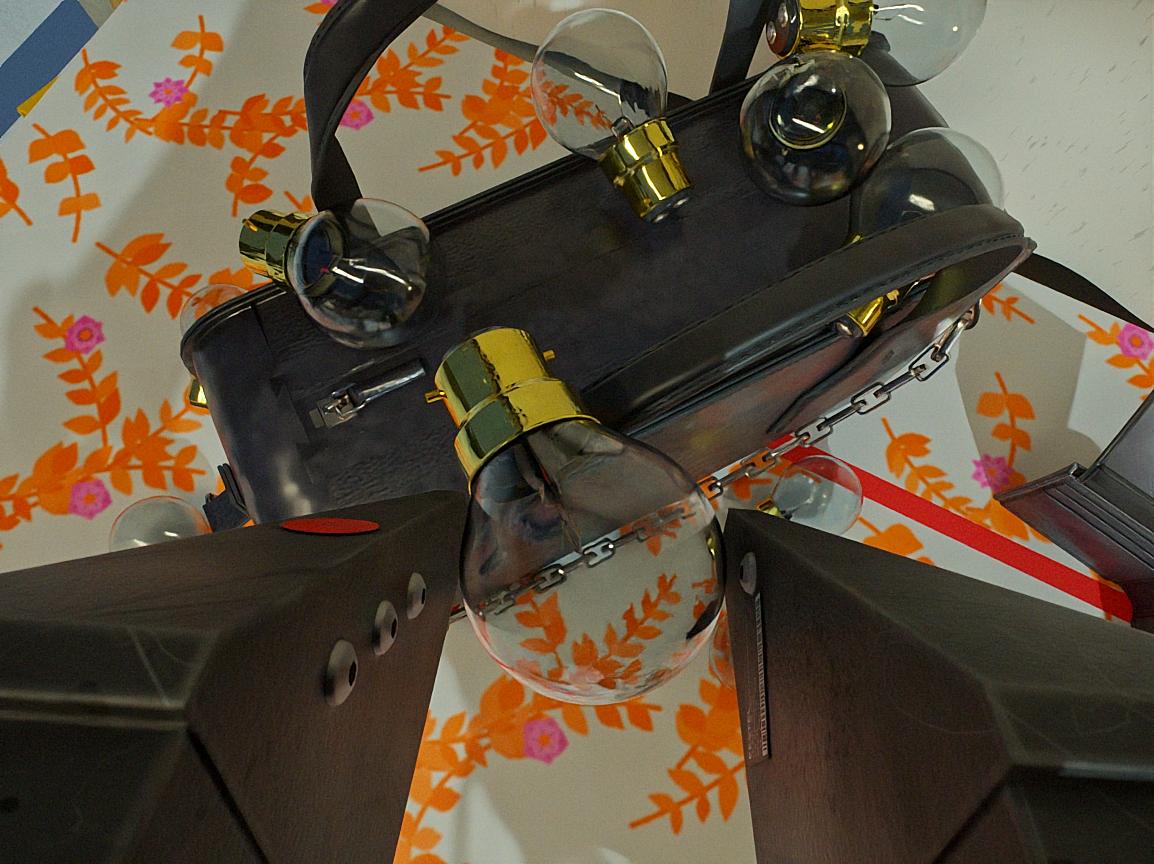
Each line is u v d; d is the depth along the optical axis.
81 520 0.426
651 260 0.265
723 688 0.411
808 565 0.084
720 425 0.283
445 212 0.269
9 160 0.487
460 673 0.409
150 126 0.497
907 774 0.056
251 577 0.062
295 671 0.060
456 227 0.270
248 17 0.523
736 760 0.401
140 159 0.490
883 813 0.060
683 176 0.251
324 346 0.253
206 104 0.503
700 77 0.492
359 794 0.080
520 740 0.401
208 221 0.479
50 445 0.437
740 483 0.442
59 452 0.436
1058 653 0.054
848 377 0.295
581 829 0.390
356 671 0.072
